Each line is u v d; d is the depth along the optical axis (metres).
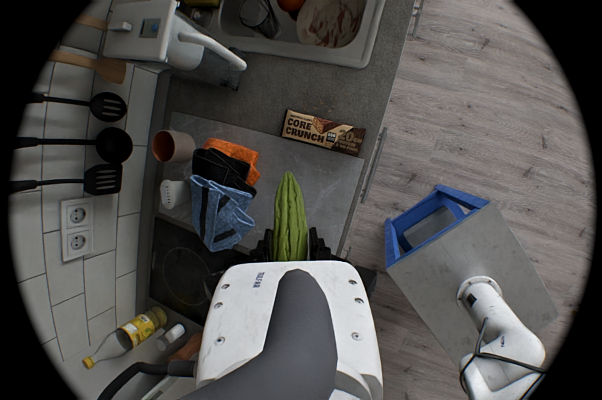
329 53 0.535
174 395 0.972
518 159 1.189
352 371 0.100
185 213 0.717
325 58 0.538
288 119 0.573
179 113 0.672
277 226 0.260
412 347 1.507
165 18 0.365
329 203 0.588
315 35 0.684
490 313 0.537
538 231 1.205
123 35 0.395
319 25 0.677
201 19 0.611
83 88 0.481
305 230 0.264
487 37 1.136
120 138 0.573
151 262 0.789
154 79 0.645
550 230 1.183
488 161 1.236
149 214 0.758
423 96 1.282
